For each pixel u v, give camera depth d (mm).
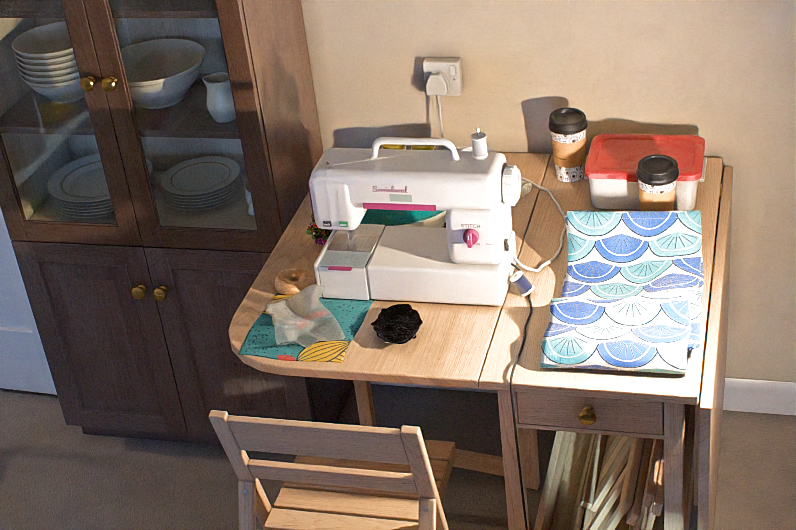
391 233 2800
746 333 3370
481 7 3070
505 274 2677
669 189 2787
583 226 2715
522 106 3181
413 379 2523
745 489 3240
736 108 3050
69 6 2901
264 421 2435
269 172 3015
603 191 2930
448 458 2772
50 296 3388
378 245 2764
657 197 2793
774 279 3266
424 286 2687
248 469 2574
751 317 3341
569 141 3015
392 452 2416
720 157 3126
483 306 2689
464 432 3531
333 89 3285
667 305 2482
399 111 3272
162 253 3212
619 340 2450
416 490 2504
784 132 3053
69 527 3381
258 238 3116
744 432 3416
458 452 3106
